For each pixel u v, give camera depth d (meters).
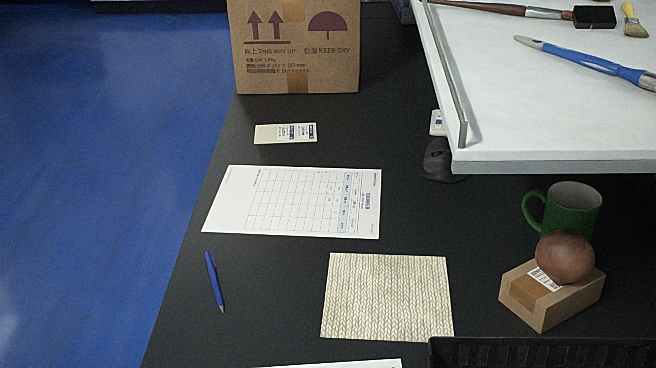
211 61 3.836
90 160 2.900
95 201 2.624
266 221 1.075
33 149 2.998
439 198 1.119
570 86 0.767
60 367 1.899
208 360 0.827
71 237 2.426
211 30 4.286
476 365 0.788
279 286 0.941
